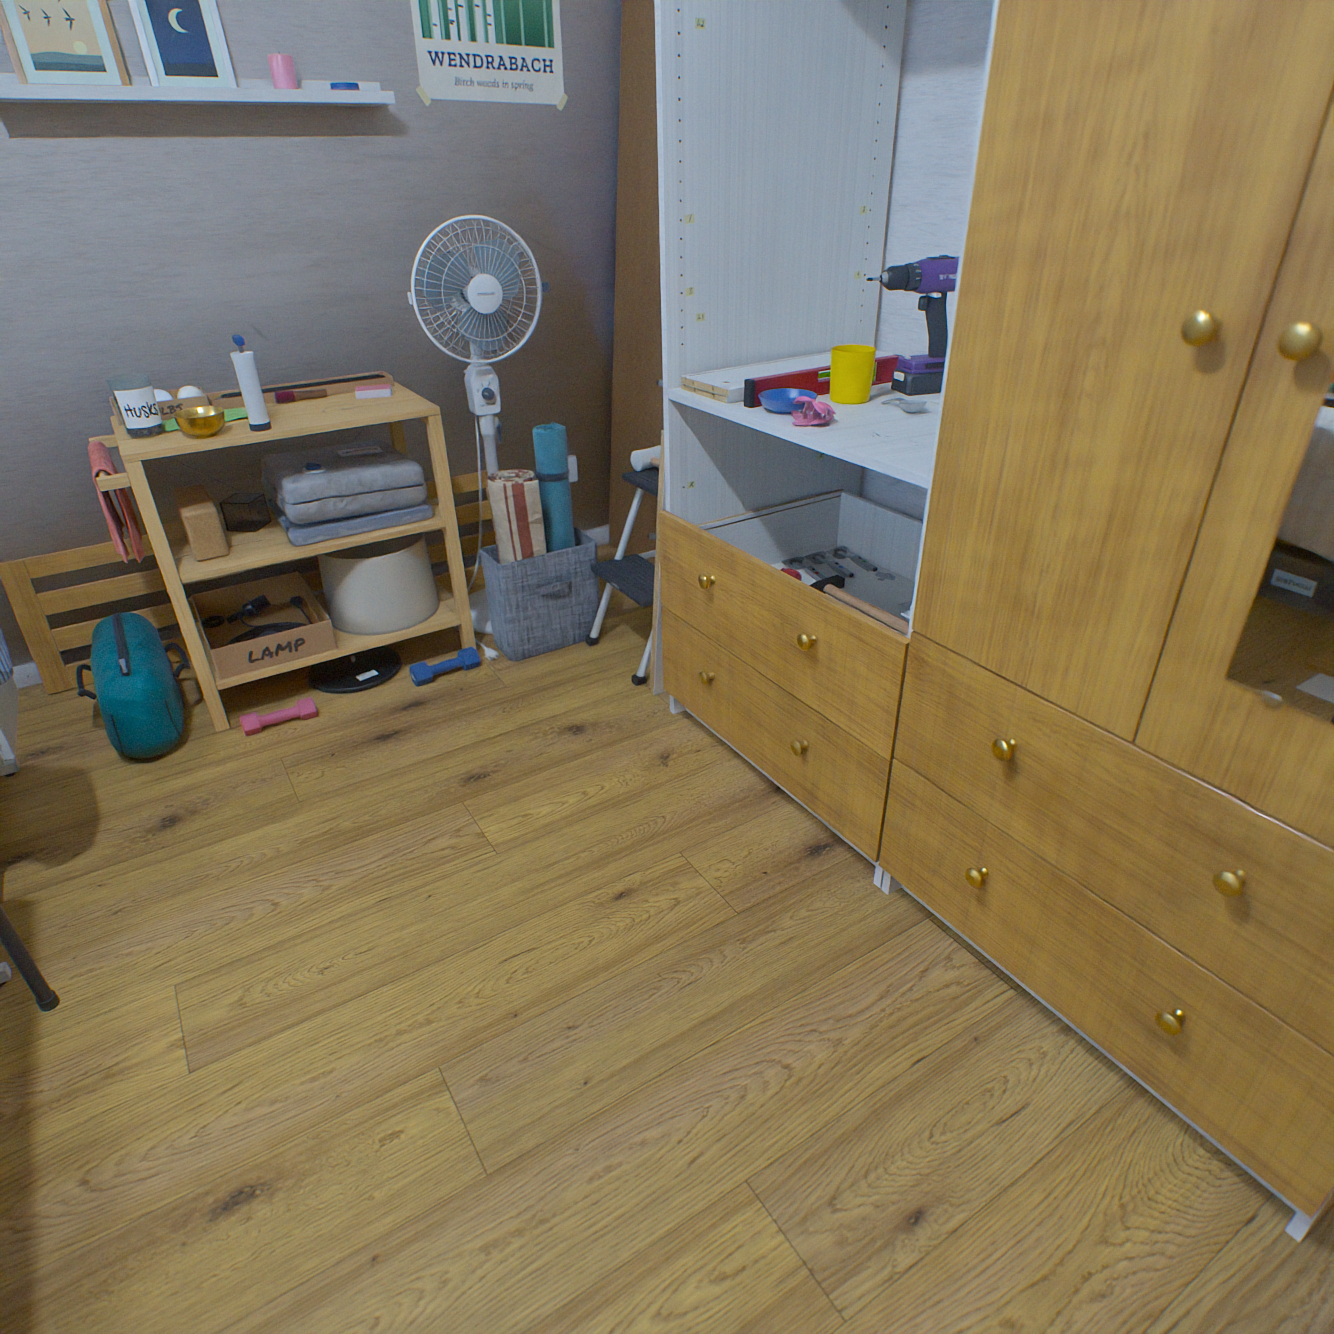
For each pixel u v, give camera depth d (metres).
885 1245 1.100
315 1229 1.128
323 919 1.599
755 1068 1.320
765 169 1.682
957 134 1.703
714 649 1.874
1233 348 0.847
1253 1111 1.072
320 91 2.063
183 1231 1.128
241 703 2.260
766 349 1.862
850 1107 1.262
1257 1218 1.119
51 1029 1.401
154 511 1.866
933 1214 1.131
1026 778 1.231
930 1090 1.283
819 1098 1.276
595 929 1.567
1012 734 1.230
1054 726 1.163
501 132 2.418
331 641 2.218
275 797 1.916
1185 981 1.103
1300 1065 1.002
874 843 1.583
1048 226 0.971
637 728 2.127
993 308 1.060
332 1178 1.186
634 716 2.174
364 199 2.307
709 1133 1.232
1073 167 0.928
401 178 2.333
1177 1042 1.140
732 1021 1.393
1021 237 1.002
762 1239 1.109
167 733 2.013
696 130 1.575
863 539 2.107
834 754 1.609
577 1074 1.316
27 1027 1.405
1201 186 0.830
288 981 1.477
